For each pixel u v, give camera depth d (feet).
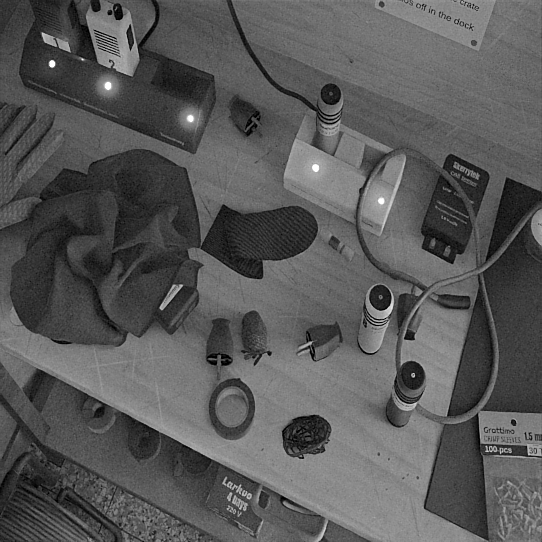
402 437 3.077
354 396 3.138
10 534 4.945
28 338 3.228
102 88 3.527
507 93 3.321
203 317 3.263
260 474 3.023
